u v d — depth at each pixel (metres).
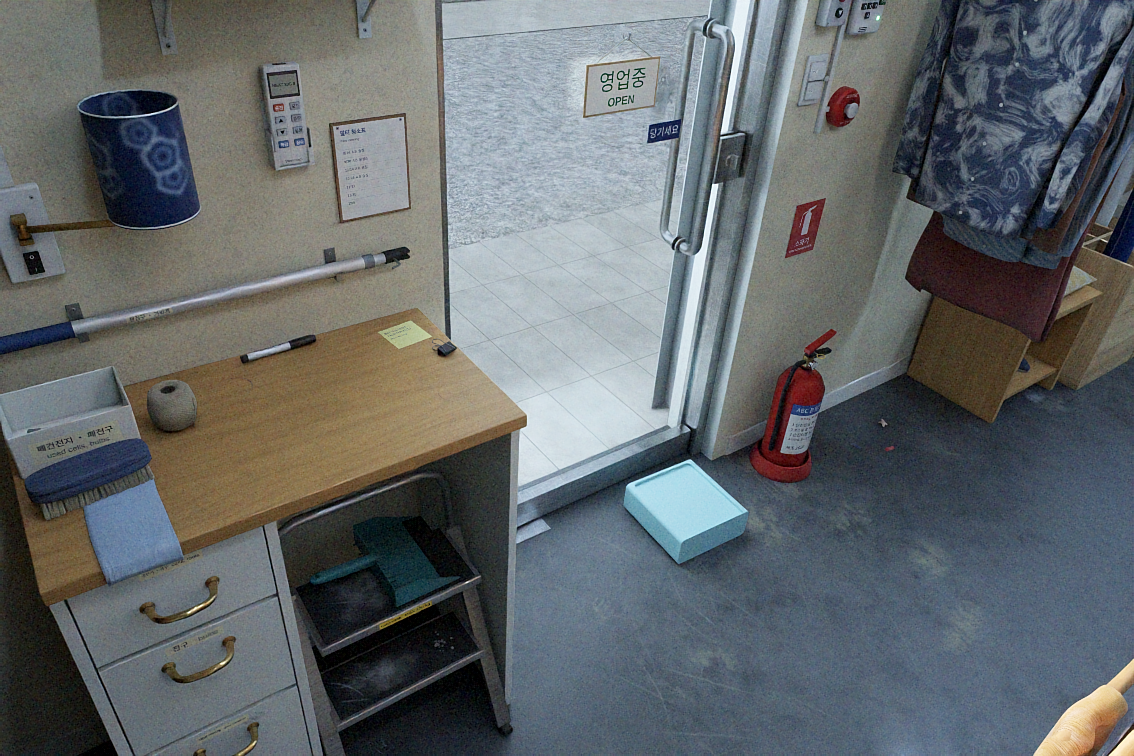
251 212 1.379
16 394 1.254
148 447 1.277
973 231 2.322
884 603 2.225
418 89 1.441
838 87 2.096
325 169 1.416
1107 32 1.775
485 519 1.655
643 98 1.823
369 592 1.598
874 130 2.279
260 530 1.220
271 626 1.334
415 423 1.365
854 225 2.462
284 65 1.267
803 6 1.893
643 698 1.942
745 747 1.855
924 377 3.104
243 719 1.407
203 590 1.215
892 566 2.338
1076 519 2.548
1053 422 2.966
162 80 1.203
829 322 2.665
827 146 2.193
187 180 1.178
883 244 2.614
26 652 1.557
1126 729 1.236
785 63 1.980
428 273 1.652
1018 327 2.425
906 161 2.263
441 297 1.701
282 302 1.497
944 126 2.135
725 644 2.083
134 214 1.151
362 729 1.835
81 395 1.313
